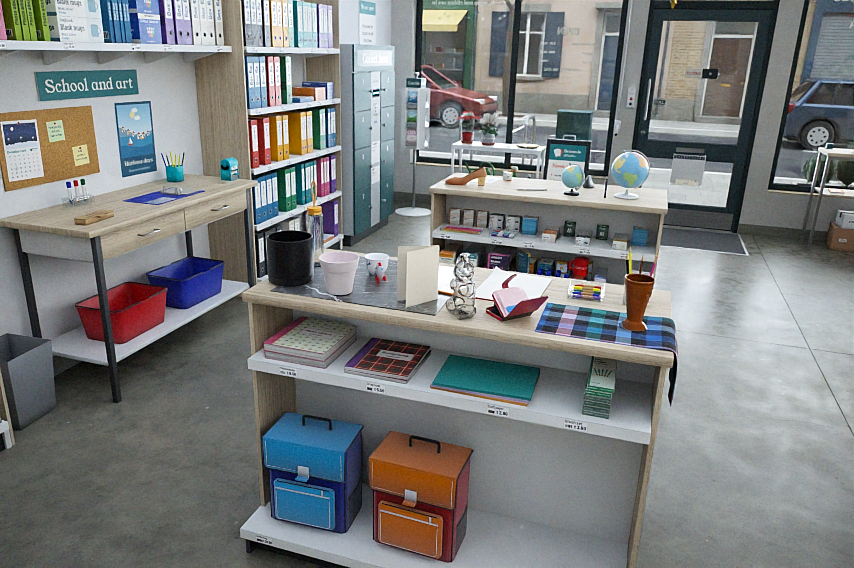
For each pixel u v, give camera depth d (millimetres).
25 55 3212
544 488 2347
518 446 2329
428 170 7813
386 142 6483
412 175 7895
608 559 2237
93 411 3282
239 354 3929
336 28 5461
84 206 3470
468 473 2233
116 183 3870
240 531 2336
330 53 5515
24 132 3250
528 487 2366
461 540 2275
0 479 2756
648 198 3783
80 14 3151
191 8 3881
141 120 3993
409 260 2029
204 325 4322
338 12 5416
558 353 2177
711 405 3494
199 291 4044
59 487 2716
